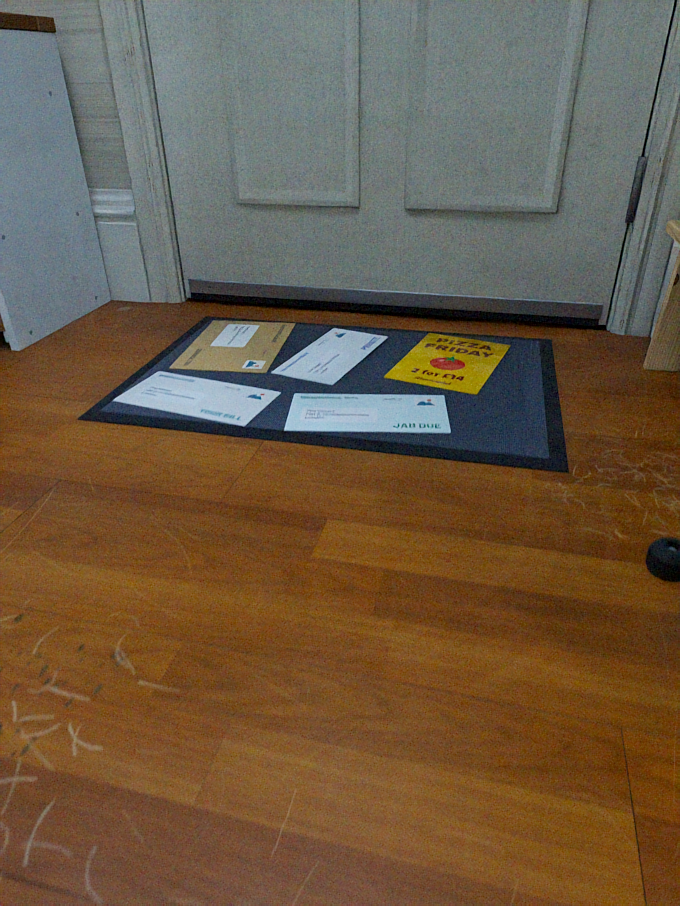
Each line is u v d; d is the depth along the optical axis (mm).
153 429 852
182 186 1206
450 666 505
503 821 401
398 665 507
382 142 1079
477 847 388
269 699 481
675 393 921
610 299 1116
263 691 488
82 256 1236
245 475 750
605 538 640
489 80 995
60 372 1021
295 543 640
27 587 591
